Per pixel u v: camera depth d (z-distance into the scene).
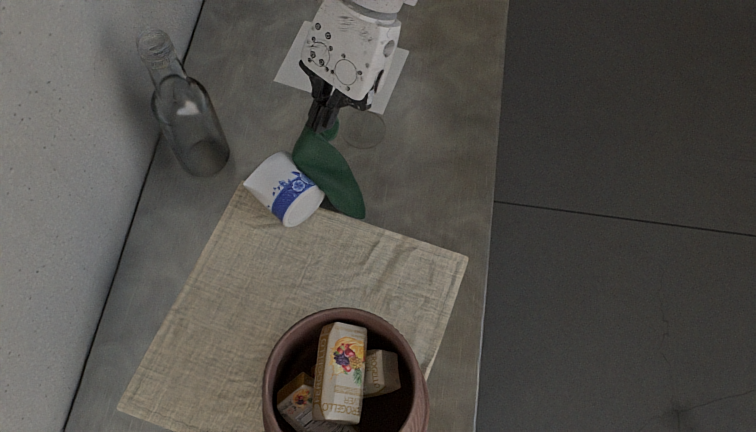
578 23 2.187
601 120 2.031
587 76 2.099
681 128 2.020
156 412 0.816
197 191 0.944
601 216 1.896
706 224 1.887
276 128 0.988
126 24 0.836
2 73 0.605
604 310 1.780
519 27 2.179
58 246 0.745
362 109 0.793
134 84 0.882
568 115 2.037
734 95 2.072
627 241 1.864
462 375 0.838
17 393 0.702
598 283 1.812
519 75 2.099
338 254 0.904
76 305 0.805
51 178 0.711
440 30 1.067
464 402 0.824
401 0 0.726
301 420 0.705
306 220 0.925
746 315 1.777
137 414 0.815
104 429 0.808
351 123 0.993
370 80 0.761
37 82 0.662
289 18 1.075
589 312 1.777
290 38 1.058
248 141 0.978
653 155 1.980
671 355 1.730
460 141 0.981
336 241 0.912
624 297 1.795
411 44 1.055
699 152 1.986
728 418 1.665
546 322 1.765
